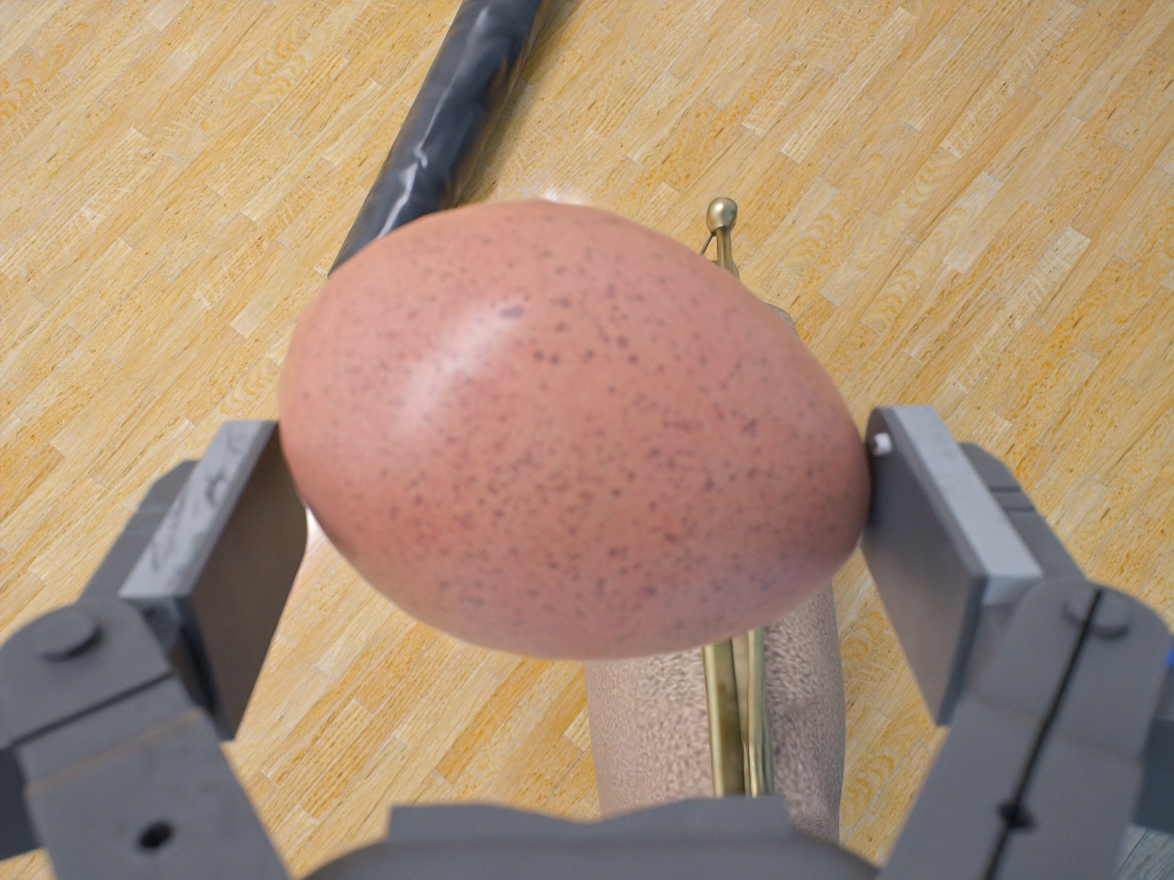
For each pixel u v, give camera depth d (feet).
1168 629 0.294
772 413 0.359
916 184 1.563
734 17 1.637
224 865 0.214
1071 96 1.581
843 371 1.505
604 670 1.050
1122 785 0.228
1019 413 1.480
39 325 1.575
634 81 1.621
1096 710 0.268
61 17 1.685
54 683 0.283
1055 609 0.301
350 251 1.450
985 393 1.489
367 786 1.408
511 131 1.613
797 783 0.920
